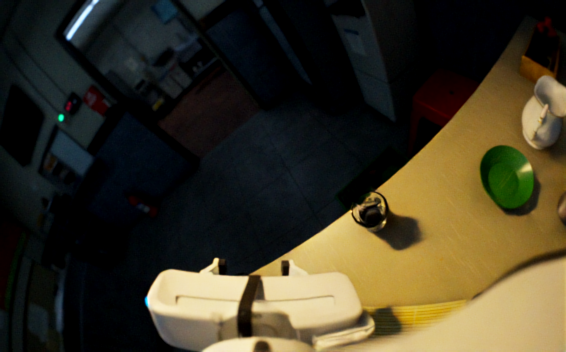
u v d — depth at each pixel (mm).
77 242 1625
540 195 130
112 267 1990
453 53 761
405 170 301
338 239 297
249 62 1726
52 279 719
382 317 186
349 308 137
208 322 110
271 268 321
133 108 1585
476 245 174
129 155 1744
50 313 487
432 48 884
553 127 110
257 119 2049
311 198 1219
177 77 4076
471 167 234
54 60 921
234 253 1248
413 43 865
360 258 261
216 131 2377
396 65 911
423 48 952
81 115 1312
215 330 110
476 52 611
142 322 924
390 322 177
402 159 936
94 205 1839
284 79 1944
